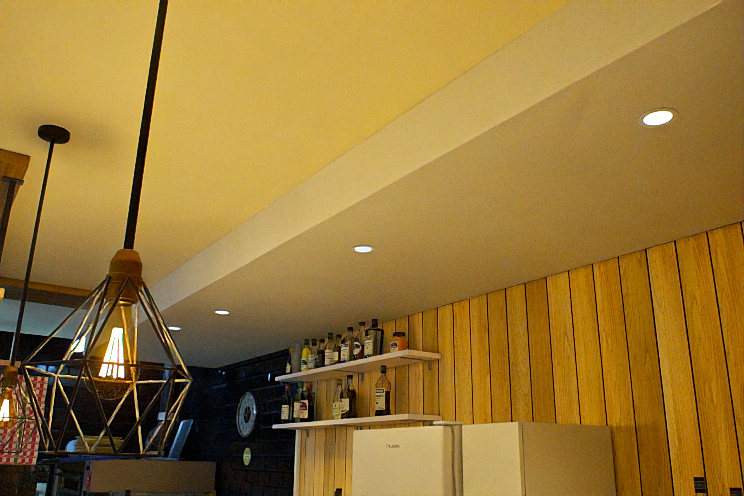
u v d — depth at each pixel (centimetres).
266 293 318.3
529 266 269.9
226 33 157.1
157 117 196.2
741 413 204.8
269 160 224.0
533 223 221.6
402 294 317.0
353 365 357.9
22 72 173.0
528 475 210.7
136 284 76.1
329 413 409.1
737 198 198.2
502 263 266.2
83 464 503.5
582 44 139.0
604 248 246.3
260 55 165.7
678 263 233.3
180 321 385.8
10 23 153.0
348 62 168.3
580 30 140.2
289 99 185.9
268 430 473.4
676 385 225.0
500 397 292.7
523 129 159.3
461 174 184.7
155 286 378.3
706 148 167.0
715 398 212.7
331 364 392.4
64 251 325.1
